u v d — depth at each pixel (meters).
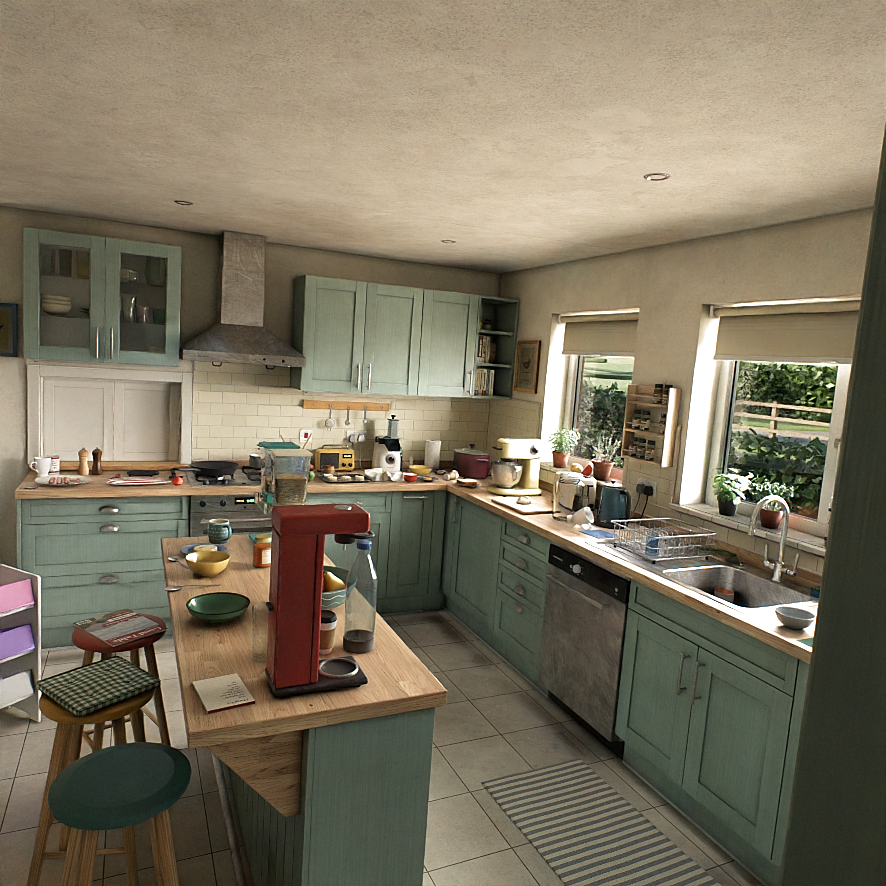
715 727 2.435
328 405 4.619
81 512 3.576
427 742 1.659
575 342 4.330
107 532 3.636
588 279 4.081
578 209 2.865
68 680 2.037
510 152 2.164
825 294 2.681
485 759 2.925
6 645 2.821
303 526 1.522
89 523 3.592
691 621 2.545
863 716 0.098
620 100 1.691
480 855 2.352
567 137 1.987
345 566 4.250
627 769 2.924
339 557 4.225
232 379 4.349
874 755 0.096
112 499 3.624
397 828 1.657
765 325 3.033
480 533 4.088
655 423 3.528
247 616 2.018
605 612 2.976
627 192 2.543
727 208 2.676
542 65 1.526
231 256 4.027
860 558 0.099
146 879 2.145
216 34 1.485
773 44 1.359
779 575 2.738
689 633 2.543
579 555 3.159
